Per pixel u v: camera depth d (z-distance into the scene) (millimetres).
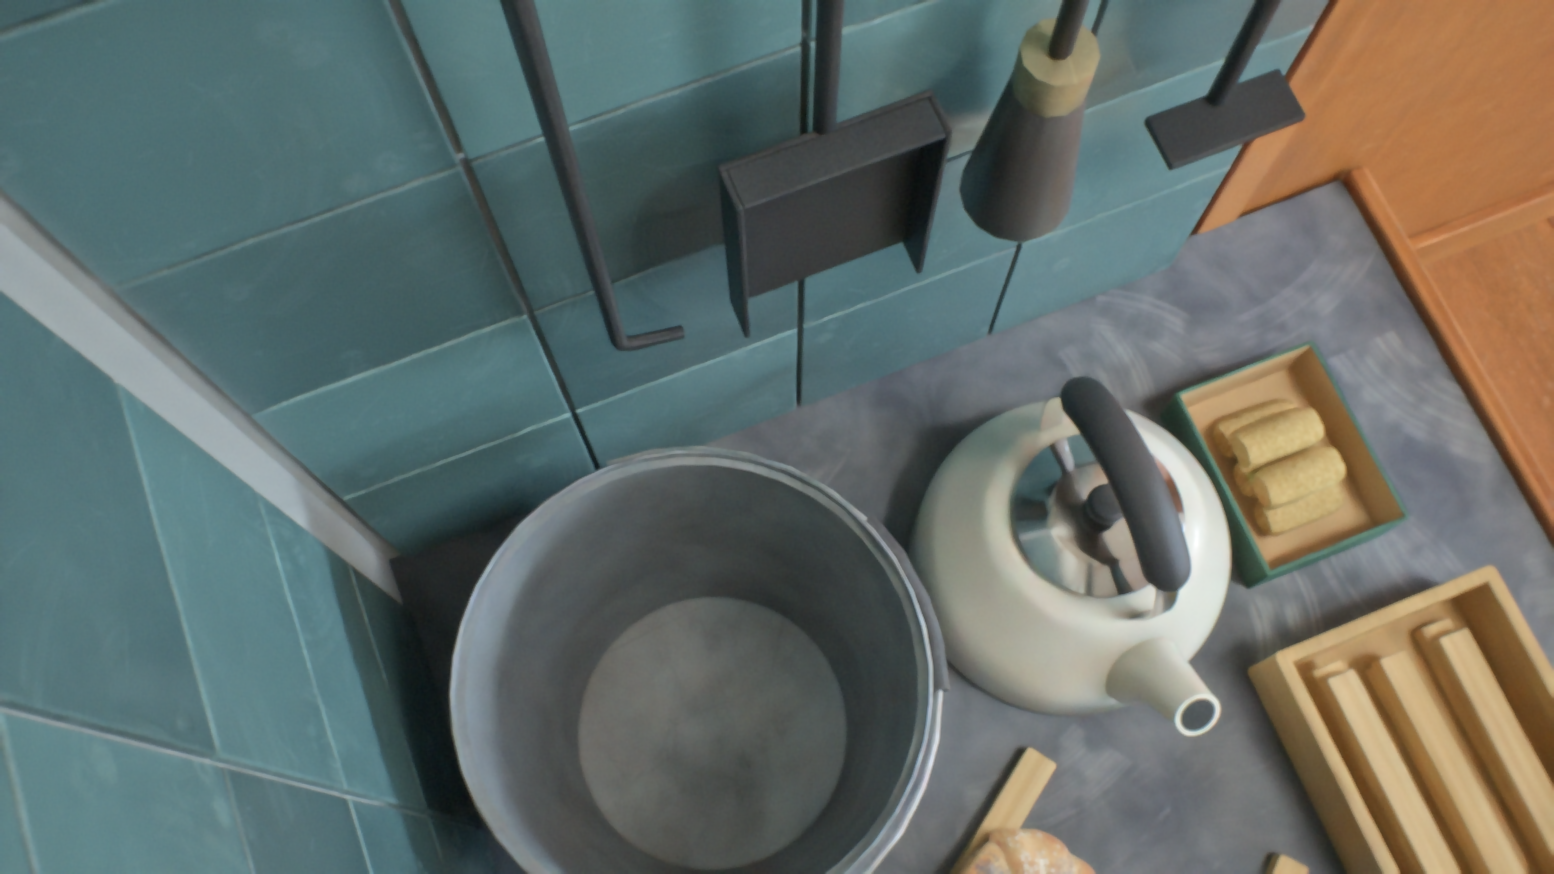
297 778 576
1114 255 955
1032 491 845
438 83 508
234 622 566
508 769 773
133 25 426
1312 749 884
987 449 893
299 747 589
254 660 573
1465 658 905
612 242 667
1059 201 669
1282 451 939
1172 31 688
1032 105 599
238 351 627
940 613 903
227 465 663
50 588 409
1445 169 1141
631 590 907
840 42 511
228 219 535
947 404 1001
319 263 587
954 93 662
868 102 639
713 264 731
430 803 792
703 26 538
